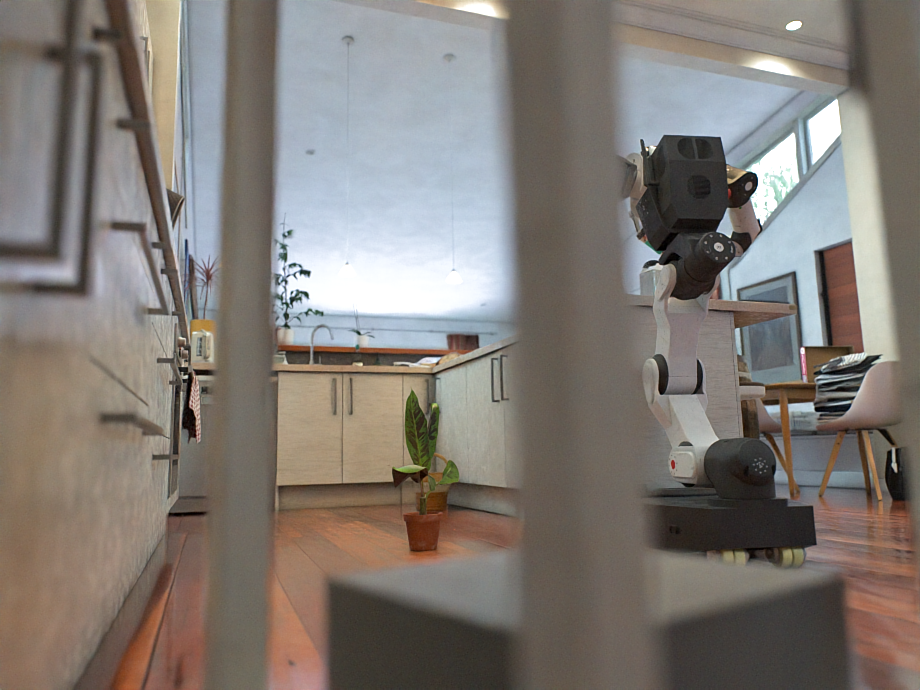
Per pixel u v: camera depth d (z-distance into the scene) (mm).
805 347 5036
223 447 518
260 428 531
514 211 275
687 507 1971
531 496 255
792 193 6901
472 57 6044
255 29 573
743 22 4713
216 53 5763
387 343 11777
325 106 6509
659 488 2505
